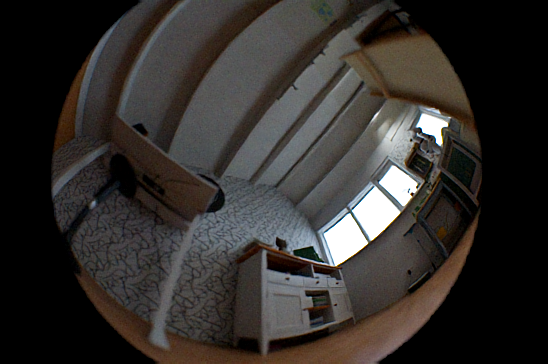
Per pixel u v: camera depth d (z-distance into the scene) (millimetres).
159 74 930
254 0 628
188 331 411
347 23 972
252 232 1814
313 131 2717
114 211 686
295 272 1133
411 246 951
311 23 1051
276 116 2116
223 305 805
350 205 2549
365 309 911
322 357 148
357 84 2223
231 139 2059
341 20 987
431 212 811
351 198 2534
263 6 735
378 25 229
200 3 446
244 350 373
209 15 650
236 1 586
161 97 1139
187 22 608
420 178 1250
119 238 591
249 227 1862
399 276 851
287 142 2443
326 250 2406
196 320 545
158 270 698
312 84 1914
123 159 527
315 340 538
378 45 262
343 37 1294
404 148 1732
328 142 2897
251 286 889
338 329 768
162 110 1254
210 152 2038
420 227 918
